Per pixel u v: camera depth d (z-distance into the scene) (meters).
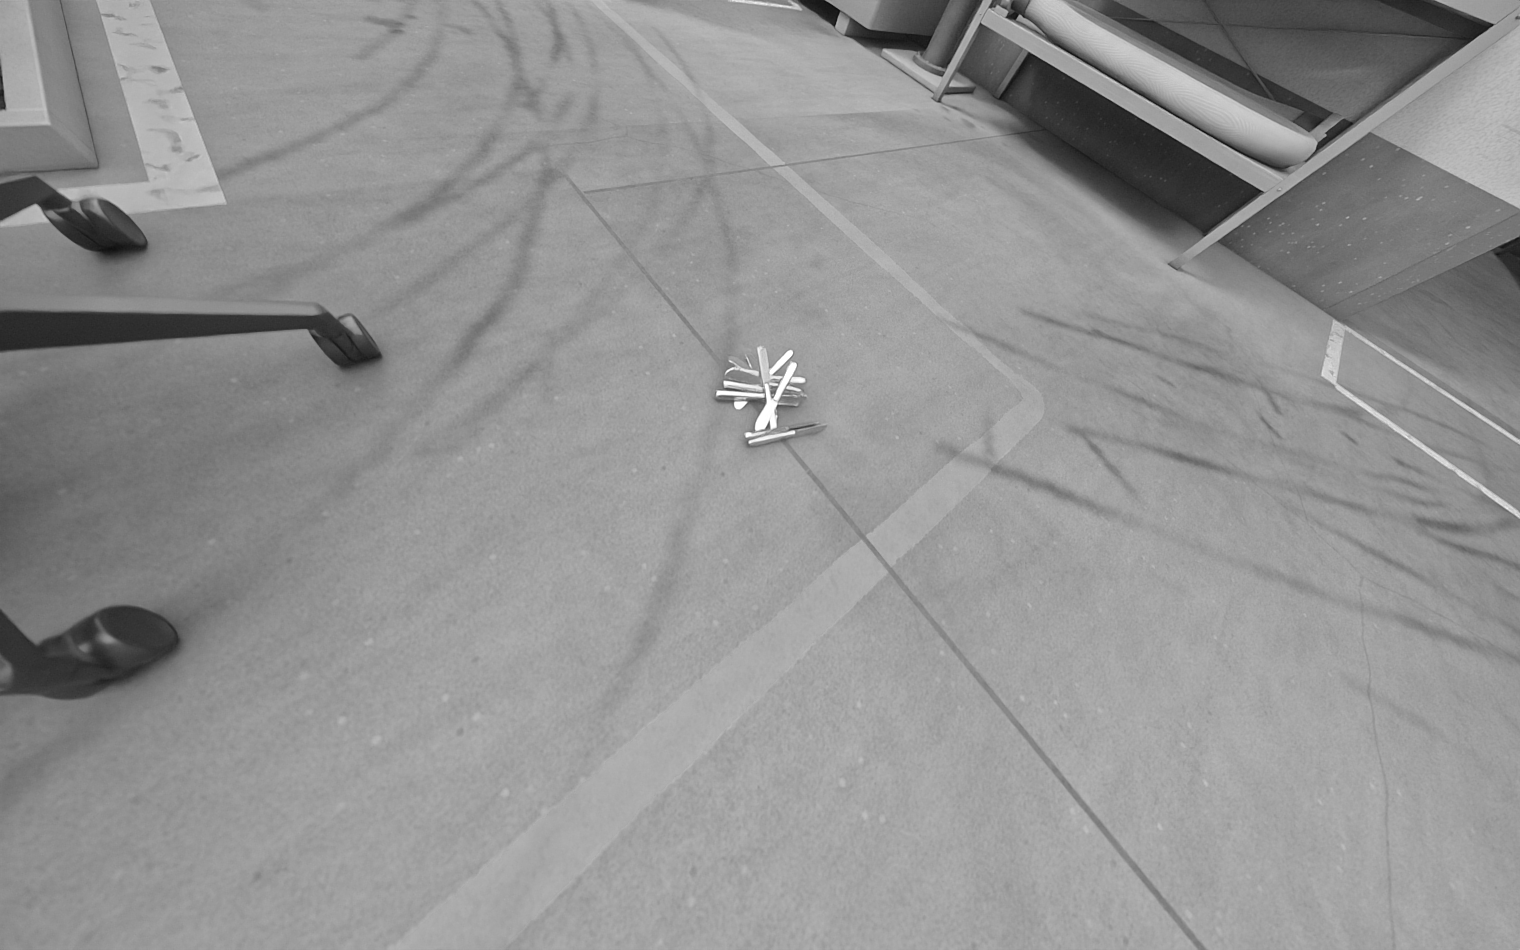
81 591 0.367
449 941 0.317
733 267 0.837
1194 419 0.967
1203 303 1.347
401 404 0.524
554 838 0.359
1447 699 0.703
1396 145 1.350
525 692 0.406
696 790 0.399
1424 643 0.762
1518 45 1.153
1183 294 1.345
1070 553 0.666
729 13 1.713
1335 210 1.488
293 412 0.488
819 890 0.384
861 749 0.452
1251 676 0.629
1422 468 1.122
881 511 0.619
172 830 0.312
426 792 0.355
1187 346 1.156
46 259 0.509
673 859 0.371
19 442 0.410
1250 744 0.569
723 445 0.611
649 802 0.387
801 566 0.543
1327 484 0.963
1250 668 0.636
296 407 0.492
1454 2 0.920
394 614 0.413
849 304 0.869
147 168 0.614
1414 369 1.514
